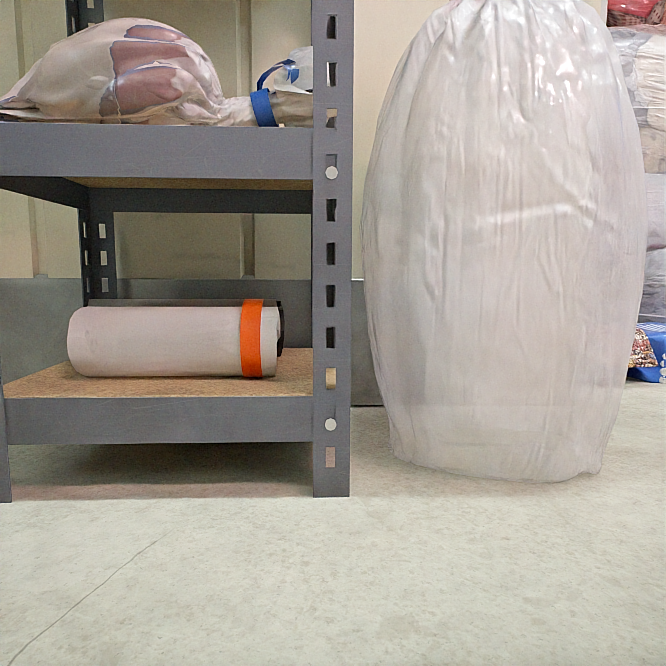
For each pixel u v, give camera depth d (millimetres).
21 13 712
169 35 464
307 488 505
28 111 493
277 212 727
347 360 468
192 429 472
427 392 493
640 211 513
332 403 473
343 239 454
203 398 468
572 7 488
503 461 501
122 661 282
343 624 312
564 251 461
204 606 328
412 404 522
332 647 293
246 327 506
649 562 380
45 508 460
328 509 461
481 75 472
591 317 471
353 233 765
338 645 295
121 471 544
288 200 725
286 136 442
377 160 548
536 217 460
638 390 922
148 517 444
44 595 338
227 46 723
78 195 679
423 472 546
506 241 461
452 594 341
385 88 741
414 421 526
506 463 502
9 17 705
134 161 439
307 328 780
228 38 722
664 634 305
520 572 366
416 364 501
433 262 479
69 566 371
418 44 534
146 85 444
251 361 511
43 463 566
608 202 483
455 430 491
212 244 758
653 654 289
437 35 533
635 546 402
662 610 326
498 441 491
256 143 442
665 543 406
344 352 467
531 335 464
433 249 478
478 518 445
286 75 485
